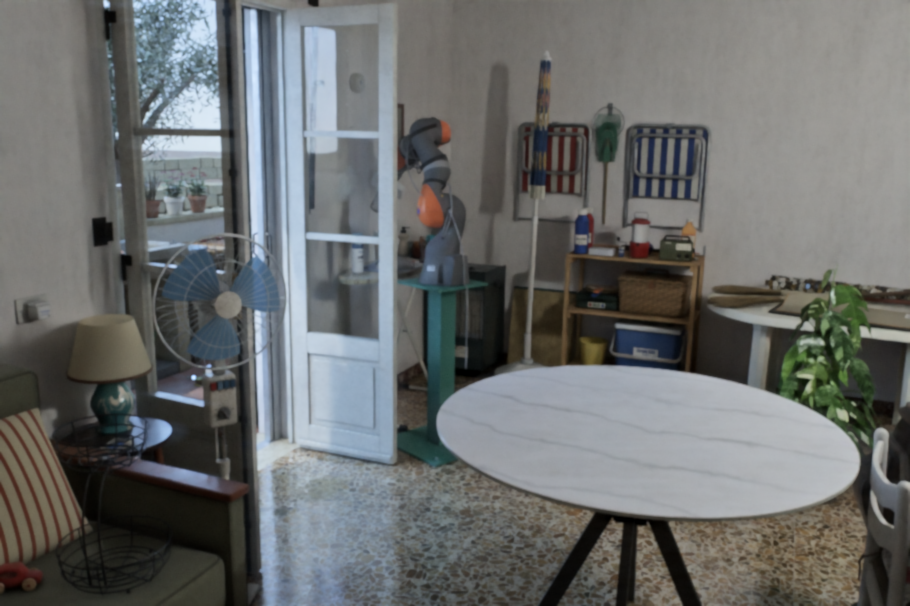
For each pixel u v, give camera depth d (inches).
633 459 82.40
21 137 97.24
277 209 156.39
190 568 82.91
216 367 94.53
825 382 132.92
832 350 132.20
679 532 128.60
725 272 194.89
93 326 101.11
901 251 178.82
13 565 78.26
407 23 187.44
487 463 80.82
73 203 105.30
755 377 162.93
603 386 106.42
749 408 98.58
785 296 167.35
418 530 127.96
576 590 111.67
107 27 107.11
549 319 212.84
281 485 143.41
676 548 94.02
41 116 99.54
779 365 193.82
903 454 92.51
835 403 134.07
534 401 99.96
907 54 171.42
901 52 171.80
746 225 190.98
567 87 201.95
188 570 82.53
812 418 95.35
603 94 198.71
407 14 187.00
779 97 183.01
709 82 188.40
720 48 186.08
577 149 201.76
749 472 79.58
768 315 158.76
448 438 87.31
